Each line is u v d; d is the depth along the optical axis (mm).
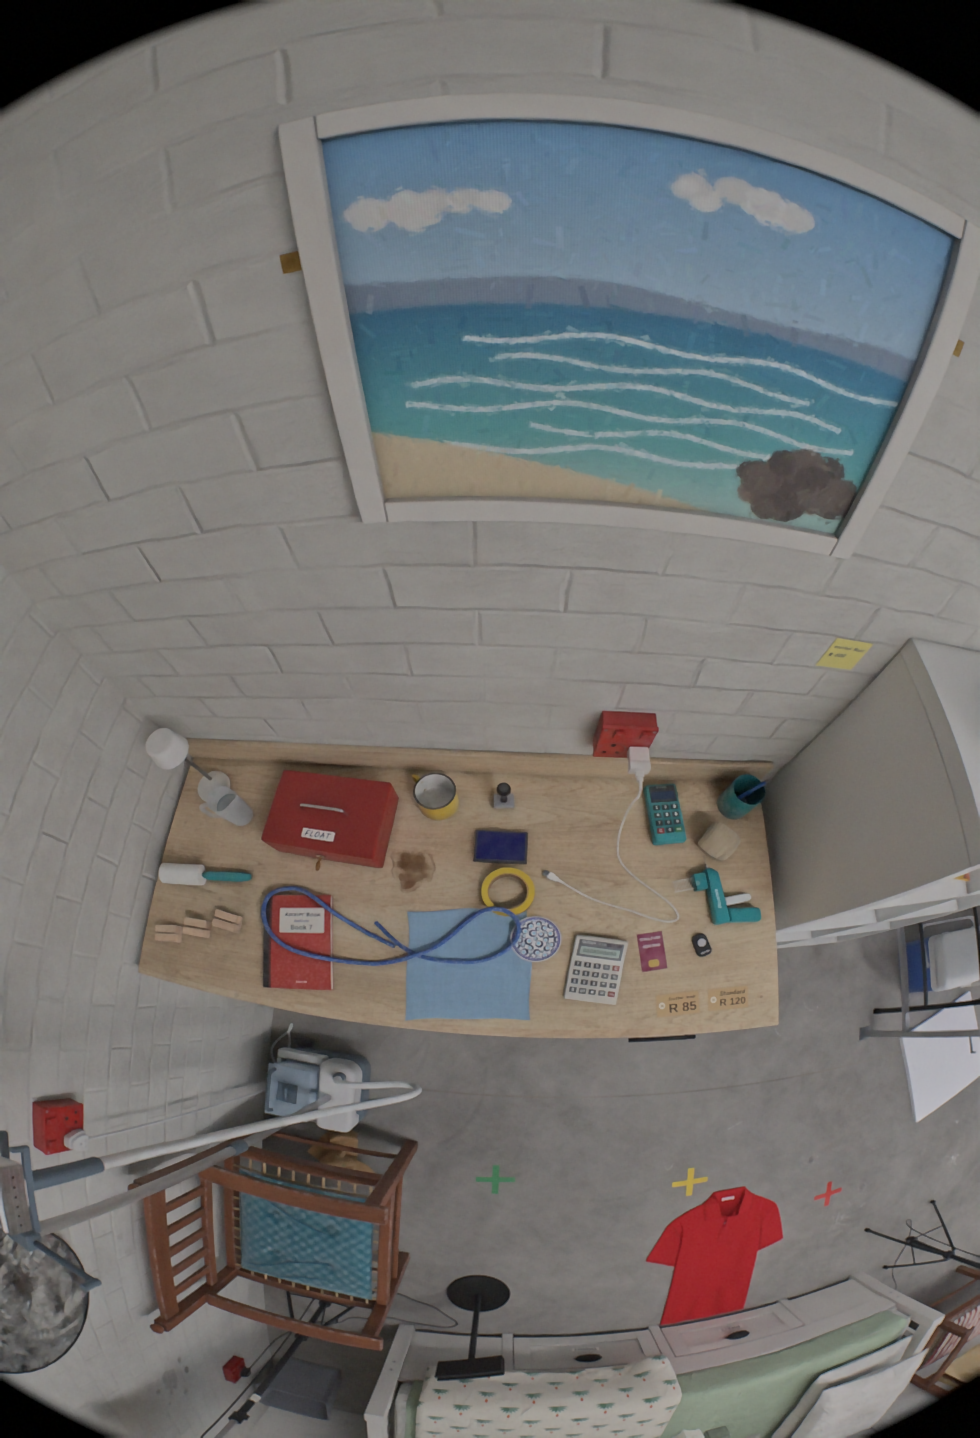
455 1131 1410
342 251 245
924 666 586
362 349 340
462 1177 1308
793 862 970
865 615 596
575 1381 494
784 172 126
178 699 952
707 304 271
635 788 1116
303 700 933
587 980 897
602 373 354
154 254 210
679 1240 1086
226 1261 839
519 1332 863
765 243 200
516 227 228
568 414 399
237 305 286
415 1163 1339
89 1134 614
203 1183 848
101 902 856
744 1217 1102
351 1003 894
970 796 482
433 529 555
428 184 189
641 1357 614
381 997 901
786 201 154
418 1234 1166
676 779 1117
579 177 177
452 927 973
